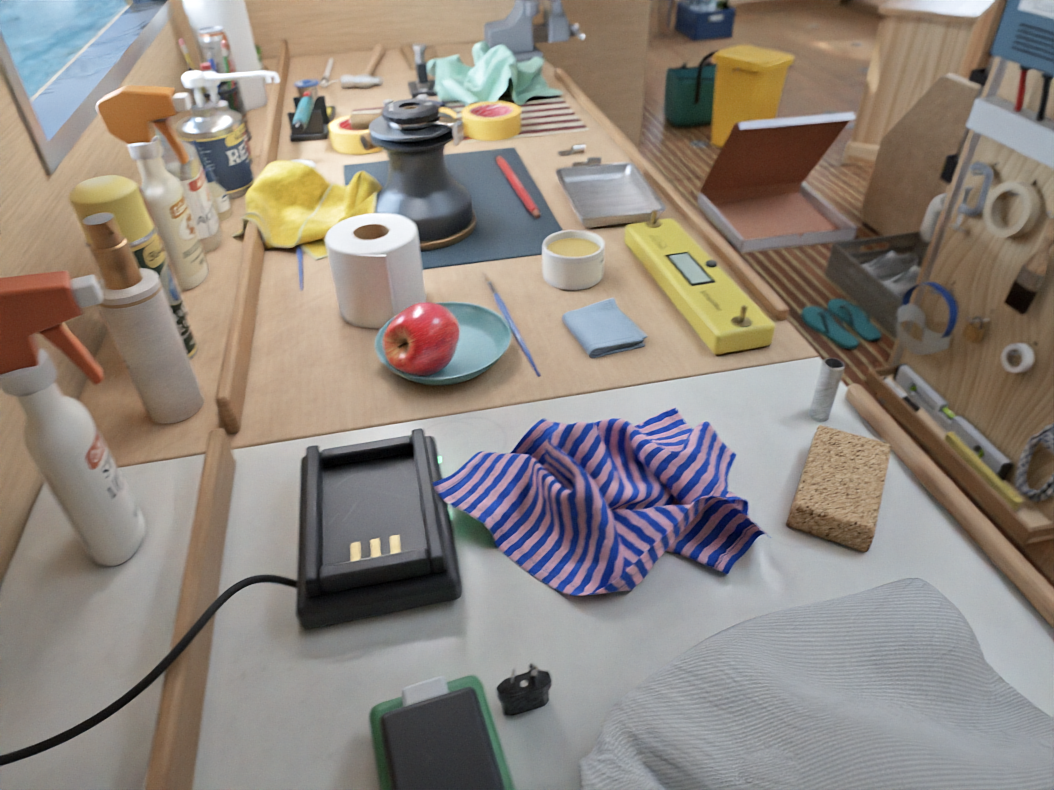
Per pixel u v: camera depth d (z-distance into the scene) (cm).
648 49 526.5
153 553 60.0
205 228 99.6
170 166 93.6
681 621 53.6
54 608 56.0
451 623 54.0
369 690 50.1
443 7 184.7
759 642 45.9
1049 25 132.4
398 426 71.6
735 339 78.1
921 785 35.3
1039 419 157.5
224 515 61.1
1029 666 50.1
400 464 63.4
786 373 76.5
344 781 45.4
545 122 139.9
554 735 47.3
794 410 71.8
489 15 188.1
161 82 128.2
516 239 101.5
